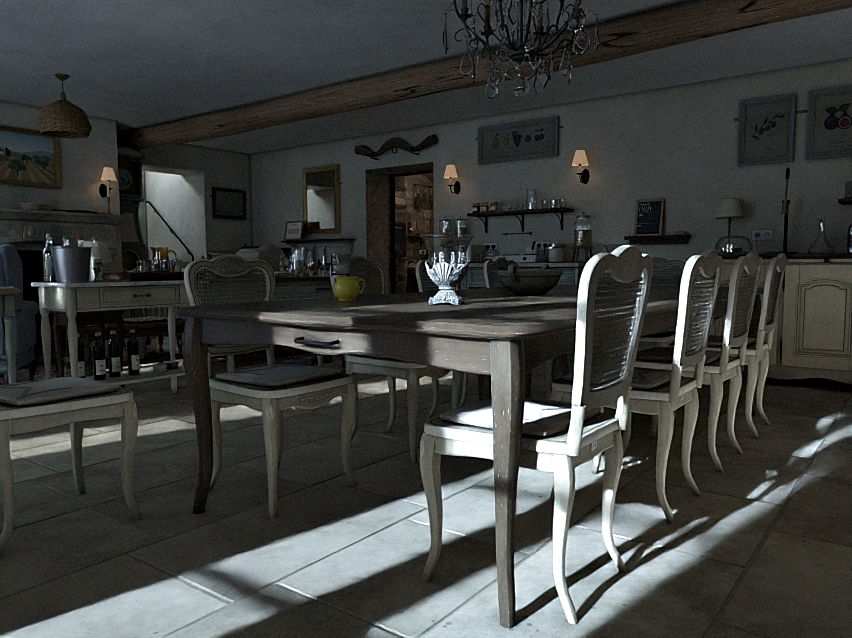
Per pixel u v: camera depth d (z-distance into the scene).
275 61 5.066
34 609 1.756
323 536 2.215
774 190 5.430
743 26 3.796
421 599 1.796
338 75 5.450
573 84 5.765
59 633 1.641
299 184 8.729
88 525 2.321
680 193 5.872
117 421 3.868
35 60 5.008
